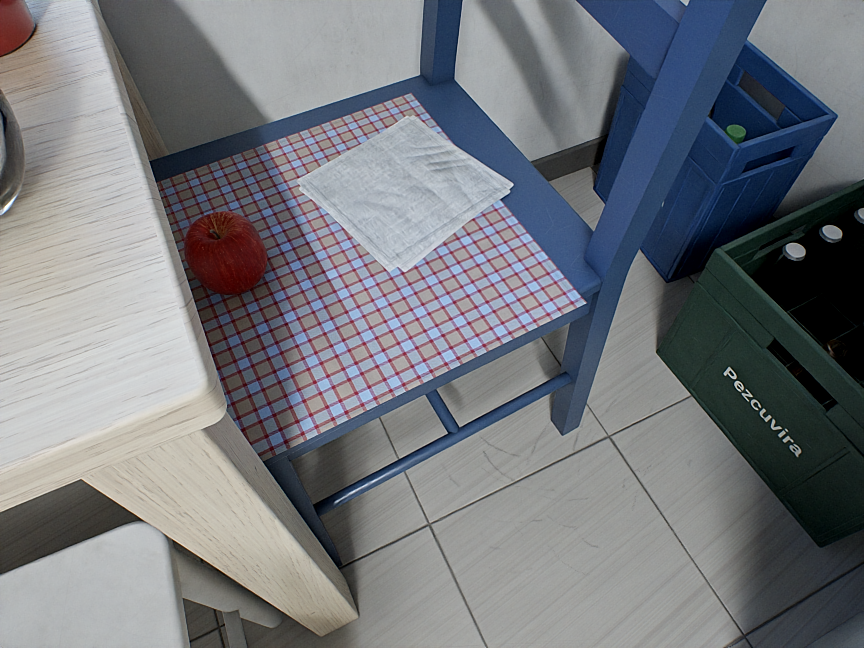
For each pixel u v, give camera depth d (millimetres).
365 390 560
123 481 308
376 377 568
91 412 240
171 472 322
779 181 1040
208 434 314
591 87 1189
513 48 1031
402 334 593
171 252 291
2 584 474
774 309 804
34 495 248
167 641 451
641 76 1049
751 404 923
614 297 673
